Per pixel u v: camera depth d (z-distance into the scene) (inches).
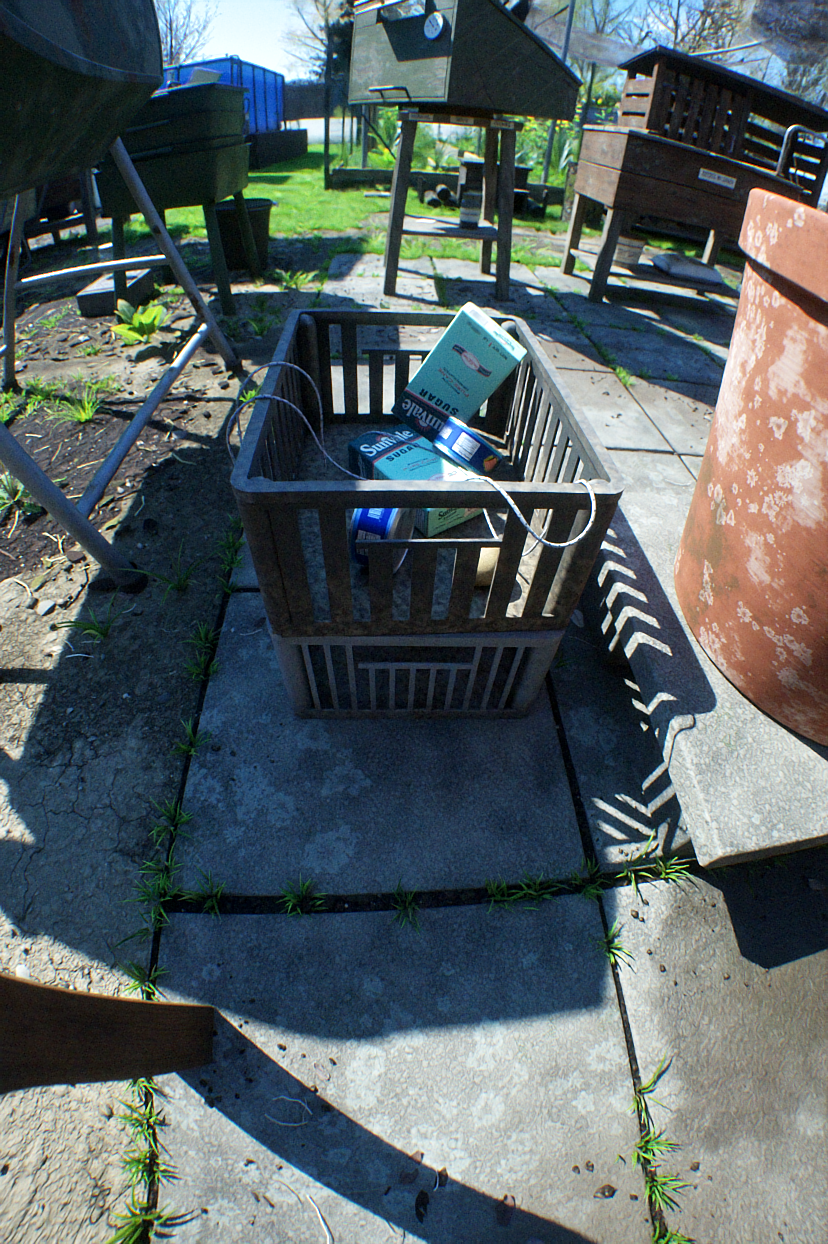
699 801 15.66
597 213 121.81
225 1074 14.11
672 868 20.50
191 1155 11.68
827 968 17.27
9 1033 5.39
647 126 102.80
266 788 21.32
